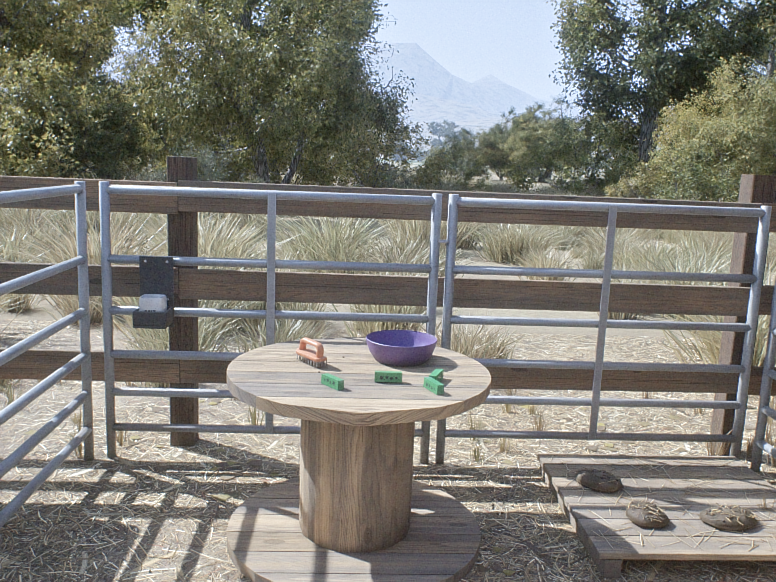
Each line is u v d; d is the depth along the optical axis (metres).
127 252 6.028
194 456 3.267
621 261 9.197
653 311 3.344
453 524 2.667
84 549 2.478
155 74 15.133
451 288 3.151
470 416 3.673
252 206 3.178
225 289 3.236
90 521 2.666
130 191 3.019
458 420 3.858
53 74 15.122
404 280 3.267
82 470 3.085
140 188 3.020
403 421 2.143
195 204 3.165
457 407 2.224
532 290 3.301
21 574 2.319
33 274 2.548
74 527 2.619
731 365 3.285
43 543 2.505
